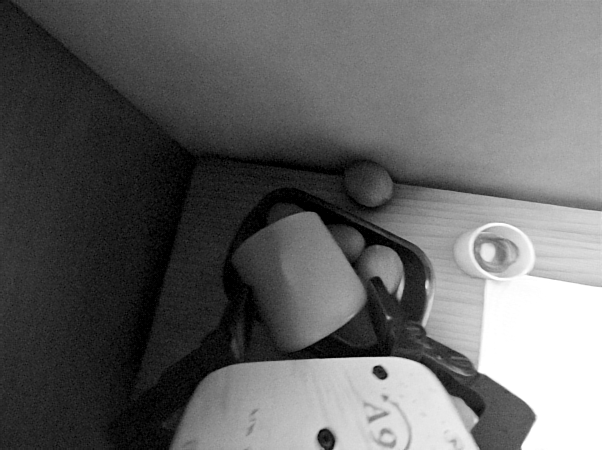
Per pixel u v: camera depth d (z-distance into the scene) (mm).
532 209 330
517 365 295
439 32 148
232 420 78
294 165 395
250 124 296
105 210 290
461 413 300
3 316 213
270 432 73
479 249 298
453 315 319
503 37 144
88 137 257
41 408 257
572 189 301
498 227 300
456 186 356
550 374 292
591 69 153
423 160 301
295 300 144
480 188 348
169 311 363
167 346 355
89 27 196
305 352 332
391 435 71
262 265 154
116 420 95
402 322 130
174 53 206
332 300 143
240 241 319
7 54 188
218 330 125
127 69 239
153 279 391
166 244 407
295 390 86
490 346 303
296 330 141
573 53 146
